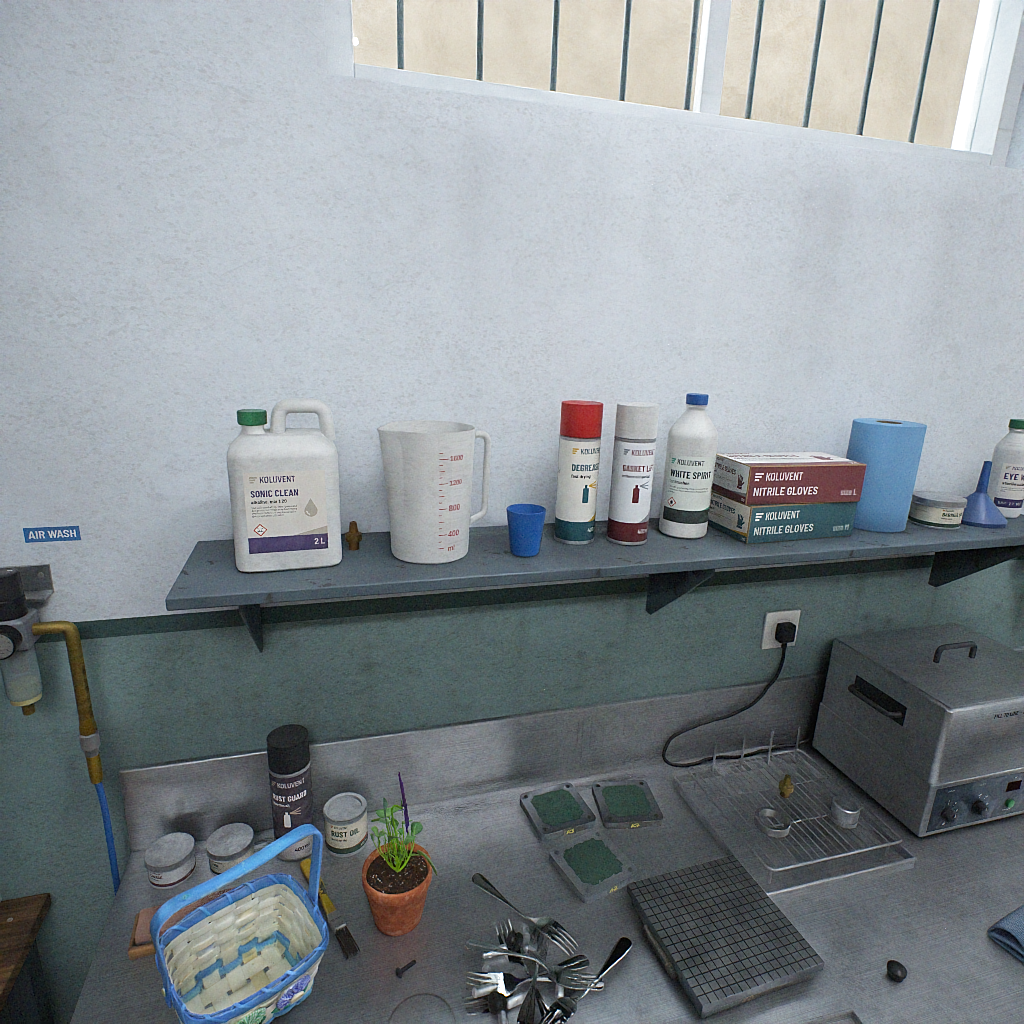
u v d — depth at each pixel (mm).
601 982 882
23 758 1006
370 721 1155
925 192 1171
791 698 1405
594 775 1311
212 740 1083
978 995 892
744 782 1301
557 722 1250
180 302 895
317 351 961
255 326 929
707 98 1119
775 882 1063
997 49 1244
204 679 1051
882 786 1232
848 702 1305
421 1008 850
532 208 990
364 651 1115
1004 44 1231
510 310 1023
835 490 1077
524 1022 789
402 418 1023
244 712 1085
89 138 818
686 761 1364
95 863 1086
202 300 902
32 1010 1052
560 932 950
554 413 1091
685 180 1043
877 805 1253
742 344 1153
